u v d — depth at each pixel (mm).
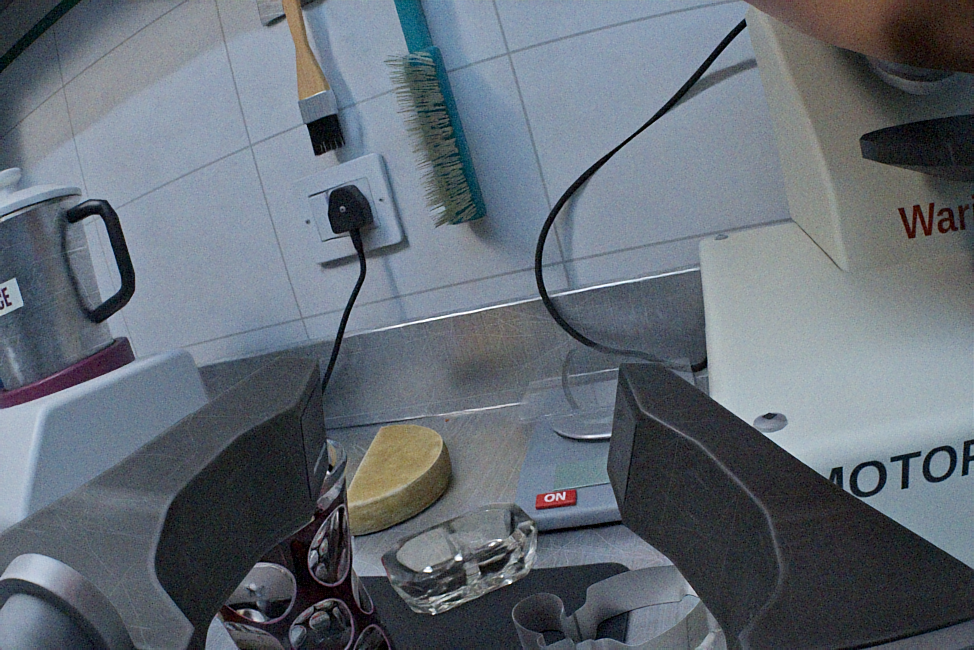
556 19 541
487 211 620
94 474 452
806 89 337
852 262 316
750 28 424
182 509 87
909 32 182
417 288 667
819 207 343
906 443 166
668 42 521
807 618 66
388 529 468
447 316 628
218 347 770
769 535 82
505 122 587
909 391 184
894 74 307
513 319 609
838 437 177
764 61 407
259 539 109
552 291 602
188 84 665
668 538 113
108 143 726
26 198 449
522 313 605
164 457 93
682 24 512
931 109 299
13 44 735
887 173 298
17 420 426
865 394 193
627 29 527
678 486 109
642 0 514
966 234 289
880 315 251
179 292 762
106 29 673
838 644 61
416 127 554
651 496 115
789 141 396
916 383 187
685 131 543
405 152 623
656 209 574
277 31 616
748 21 423
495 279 640
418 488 476
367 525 462
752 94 514
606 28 532
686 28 512
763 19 371
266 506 110
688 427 108
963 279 257
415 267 660
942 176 206
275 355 702
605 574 345
